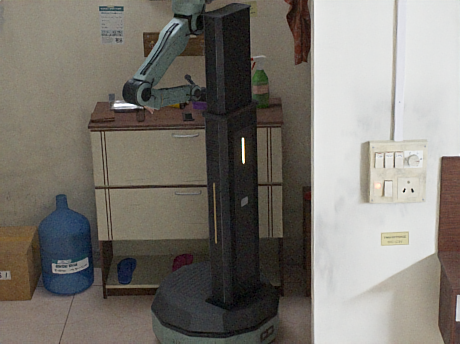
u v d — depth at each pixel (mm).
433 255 3095
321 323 3190
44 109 5180
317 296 3158
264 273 5174
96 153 4866
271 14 4965
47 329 4901
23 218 5391
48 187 5324
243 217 4453
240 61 4254
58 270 5143
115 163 4879
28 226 5353
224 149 4269
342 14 2858
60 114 5186
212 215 4401
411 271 3116
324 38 2883
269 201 4910
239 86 4281
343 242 3093
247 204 4459
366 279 3132
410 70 2904
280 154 4827
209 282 4729
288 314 4941
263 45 5019
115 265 5318
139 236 5003
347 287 3144
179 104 4971
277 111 4896
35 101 5168
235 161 4327
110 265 5311
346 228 3077
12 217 5391
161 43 4222
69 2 4988
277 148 4817
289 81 5075
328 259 3114
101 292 5213
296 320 4887
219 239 4415
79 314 5019
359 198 3042
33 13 5015
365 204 3048
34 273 5258
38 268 5358
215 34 4121
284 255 5386
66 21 5021
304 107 5117
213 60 4167
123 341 4775
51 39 5055
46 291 5245
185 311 4508
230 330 4459
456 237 3058
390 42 2879
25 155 5269
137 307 5059
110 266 5311
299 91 5090
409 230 3070
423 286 3131
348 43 2885
